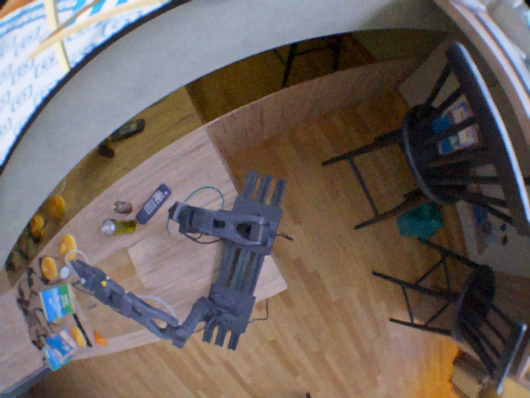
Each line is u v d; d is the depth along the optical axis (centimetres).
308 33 35.6
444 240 120.8
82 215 65.9
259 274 63.0
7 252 33.5
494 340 44.0
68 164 33.9
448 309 92.0
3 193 20.1
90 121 28.9
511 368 21.3
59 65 10.9
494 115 18.2
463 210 104.0
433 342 117.9
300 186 120.8
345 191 121.0
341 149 121.8
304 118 105.0
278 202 63.7
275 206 64.2
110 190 66.3
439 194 57.0
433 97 39.8
